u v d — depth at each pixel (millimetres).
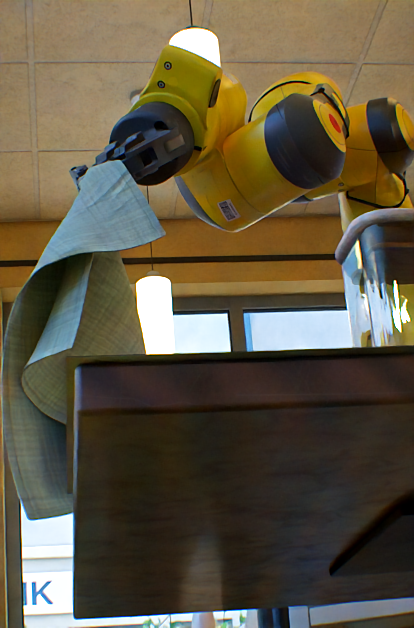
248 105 4536
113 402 564
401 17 4074
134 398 566
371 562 963
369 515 826
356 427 617
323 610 1387
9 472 4964
